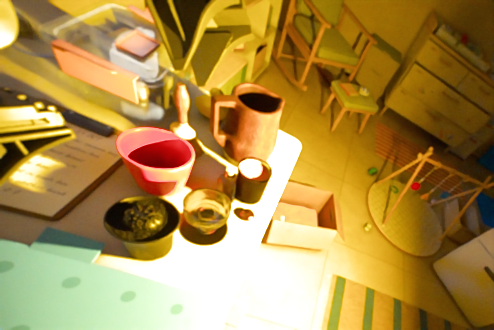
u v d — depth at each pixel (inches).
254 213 23.20
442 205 101.02
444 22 105.05
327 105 91.12
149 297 16.32
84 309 14.78
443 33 94.30
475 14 103.30
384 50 103.04
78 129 20.10
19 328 13.52
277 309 48.70
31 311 13.96
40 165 17.72
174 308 16.59
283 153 29.76
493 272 63.62
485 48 110.86
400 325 60.07
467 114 110.74
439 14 104.44
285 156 29.65
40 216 16.30
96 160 19.44
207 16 12.43
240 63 54.44
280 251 55.64
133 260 17.21
